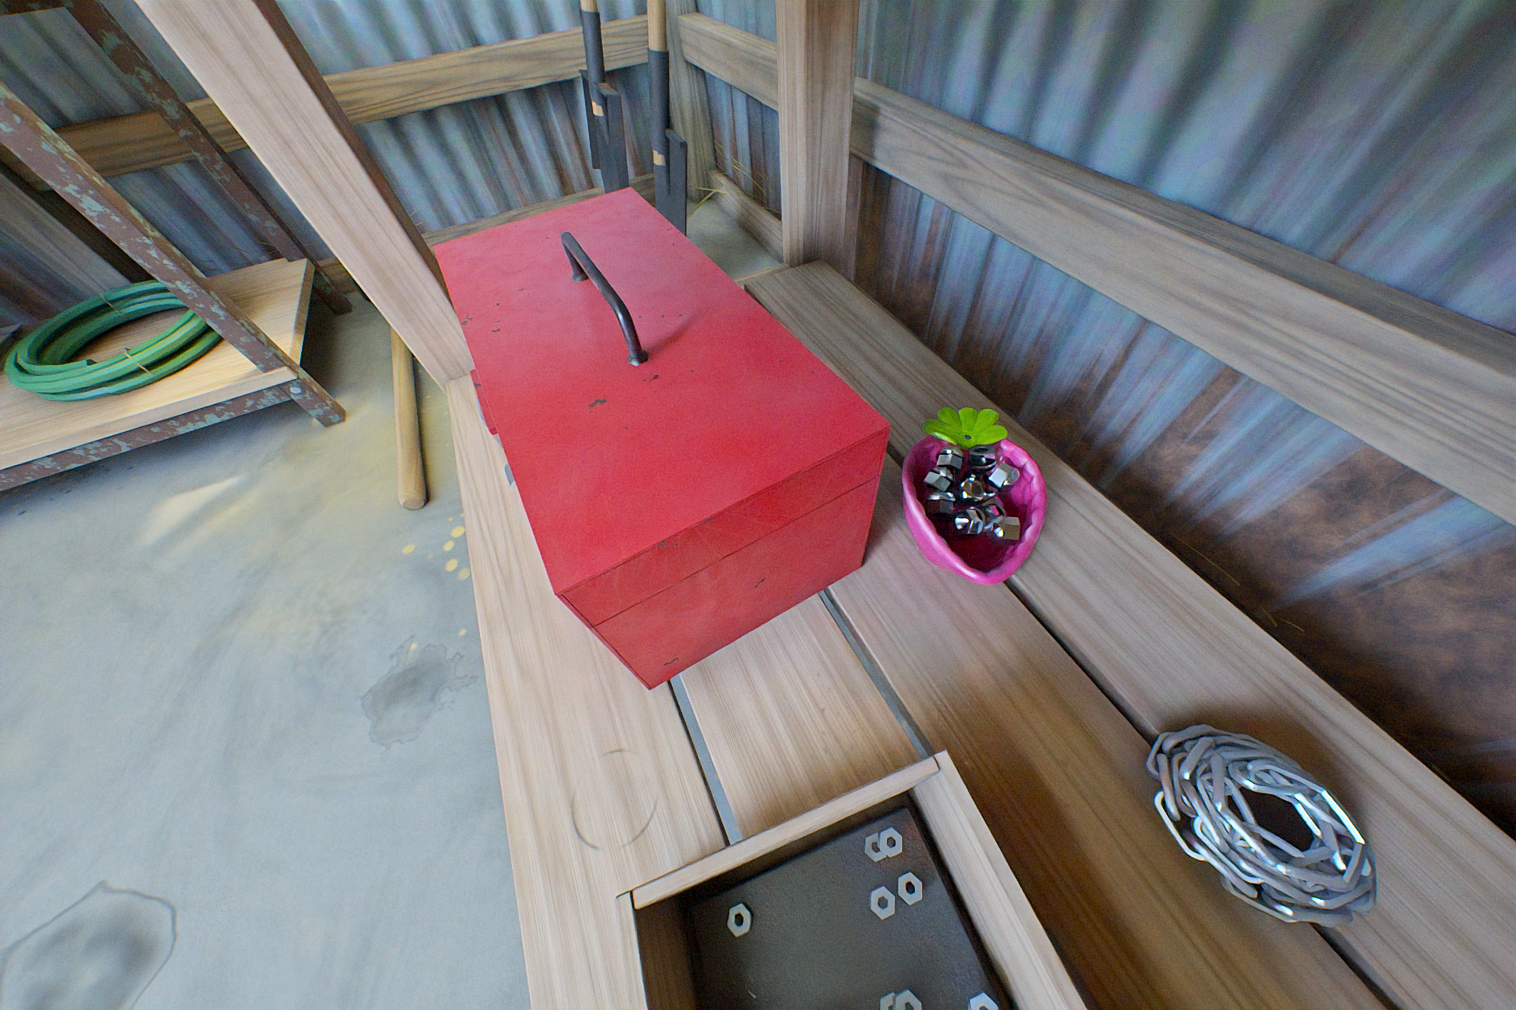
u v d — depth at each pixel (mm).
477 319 364
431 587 669
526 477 266
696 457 266
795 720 342
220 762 552
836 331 605
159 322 900
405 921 456
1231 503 484
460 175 1143
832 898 263
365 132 1028
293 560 713
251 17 351
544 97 1112
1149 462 543
